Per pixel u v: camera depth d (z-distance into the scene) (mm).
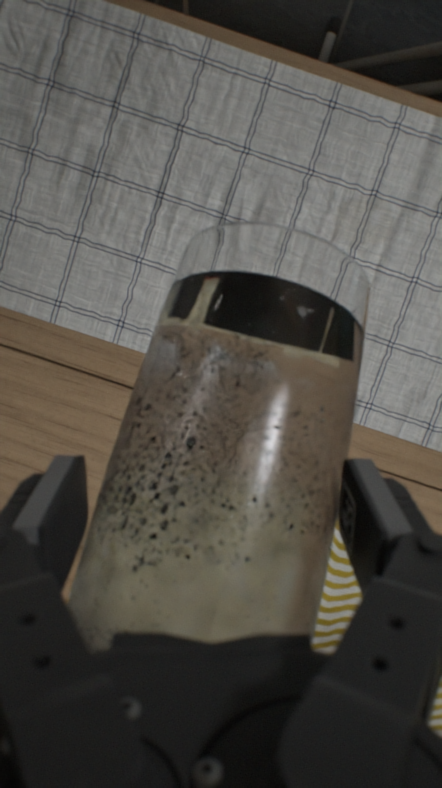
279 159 479
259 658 87
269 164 480
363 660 79
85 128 479
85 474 155
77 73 474
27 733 64
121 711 67
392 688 74
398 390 498
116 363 501
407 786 68
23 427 508
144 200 484
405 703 72
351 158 478
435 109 473
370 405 500
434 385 497
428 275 487
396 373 496
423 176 478
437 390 497
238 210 484
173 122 477
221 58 471
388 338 493
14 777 68
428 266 486
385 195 481
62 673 76
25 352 506
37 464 512
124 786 59
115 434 508
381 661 79
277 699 79
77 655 78
